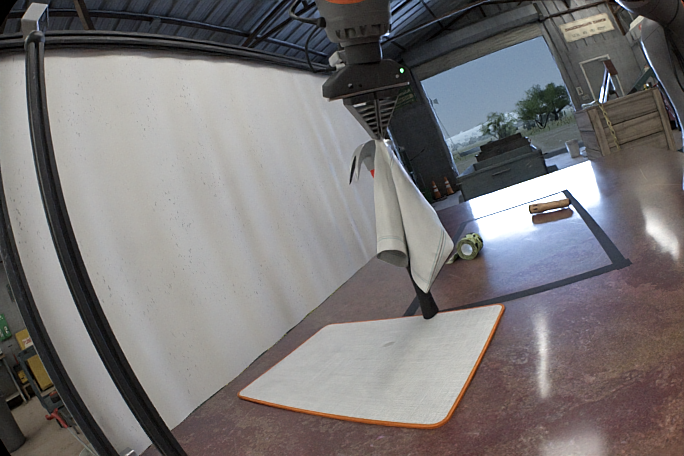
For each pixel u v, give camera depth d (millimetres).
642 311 335
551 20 6864
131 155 621
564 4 6532
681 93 466
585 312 414
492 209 1350
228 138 889
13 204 380
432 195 9513
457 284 751
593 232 659
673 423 166
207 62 880
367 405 436
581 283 493
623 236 560
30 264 393
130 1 2566
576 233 705
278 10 4178
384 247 531
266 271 888
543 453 236
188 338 637
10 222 350
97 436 380
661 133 1563
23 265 382
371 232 1435
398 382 465
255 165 960
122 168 600
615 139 1676
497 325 506
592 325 377
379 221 550
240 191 881
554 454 228
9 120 376
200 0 3274
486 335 487
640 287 383
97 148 555
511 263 726
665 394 201
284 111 1145
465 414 346
